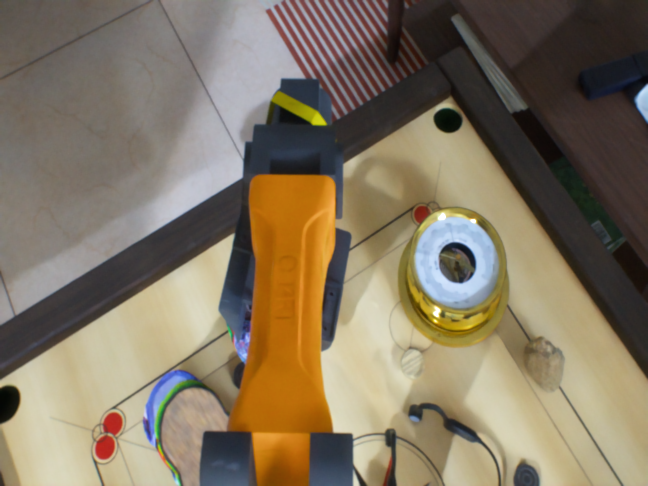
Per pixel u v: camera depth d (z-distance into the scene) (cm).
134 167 194.7
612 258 104.2
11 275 181.7
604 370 99.5
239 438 45.9
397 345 100.9
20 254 184.1
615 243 168.4
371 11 216.3
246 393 48.0
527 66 153.1
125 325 102.0
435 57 191.1
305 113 67.5
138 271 103.1
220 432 46.1
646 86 147.2
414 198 110.4
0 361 97.7
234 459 45.1
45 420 96.5
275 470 48.9
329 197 57.7
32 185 192.3
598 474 93.8
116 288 102.1
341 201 63.3
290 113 68.3
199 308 103.0
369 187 111.2
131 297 103.6
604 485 93.3
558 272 105.4
